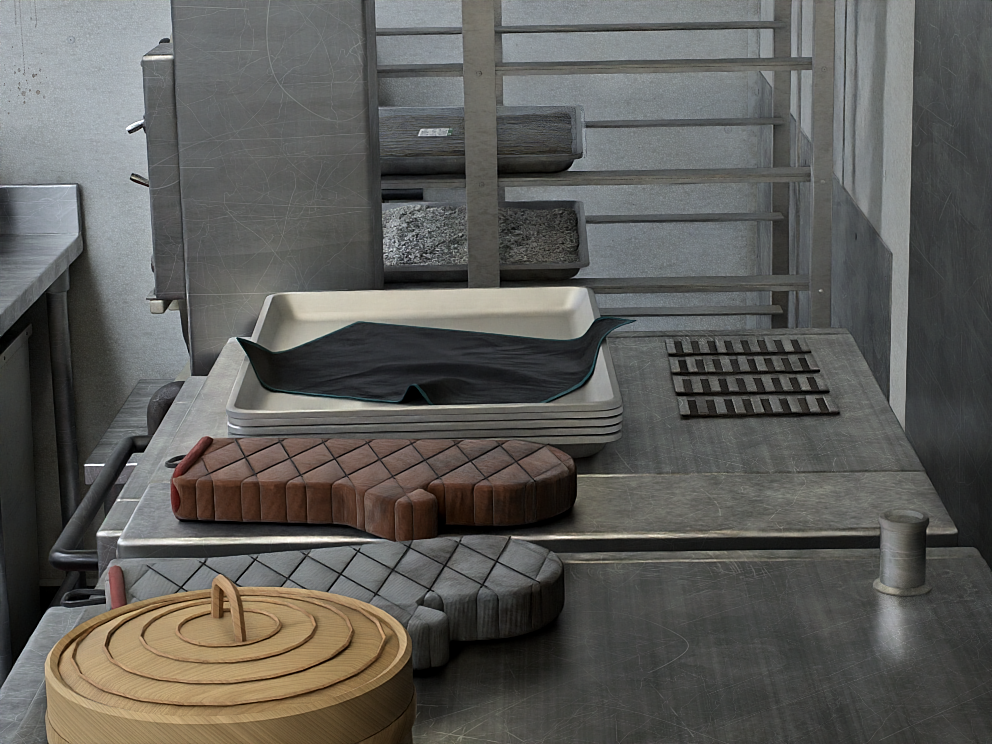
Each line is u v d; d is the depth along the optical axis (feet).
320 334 7.511
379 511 5.718
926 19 8.288
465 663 5.015
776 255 11.301
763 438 6.587
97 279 15.422
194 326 8.086
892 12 9.187
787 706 4.750
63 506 15.552
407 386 6.835
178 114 7.906
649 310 11.300
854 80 10.352
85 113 15.150
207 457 6.070
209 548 5.827
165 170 7.992
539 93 15.064
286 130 7.911
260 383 6.842
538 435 6.338
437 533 5.723
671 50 14.980
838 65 10.912
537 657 5.041
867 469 6.277
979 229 7.330
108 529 6.331
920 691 4.812
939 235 8.082
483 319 7.669
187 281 8.049
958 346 7.739
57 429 15.425
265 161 7.938
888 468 6.282
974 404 7.463
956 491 7.821
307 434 6.327
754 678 4.899
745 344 7.634
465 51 9.485
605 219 11.152
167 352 15.537
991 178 7.118
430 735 4.644
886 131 9.399
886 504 5.977
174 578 5.207
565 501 5.898
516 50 14.998
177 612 4.402
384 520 5.709
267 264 8.027
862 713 4.707
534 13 14.937
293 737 4.030
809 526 5.818
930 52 8.213
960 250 7.674
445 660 4.944
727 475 6.250
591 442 6.342
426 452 6.073
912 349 8.725
